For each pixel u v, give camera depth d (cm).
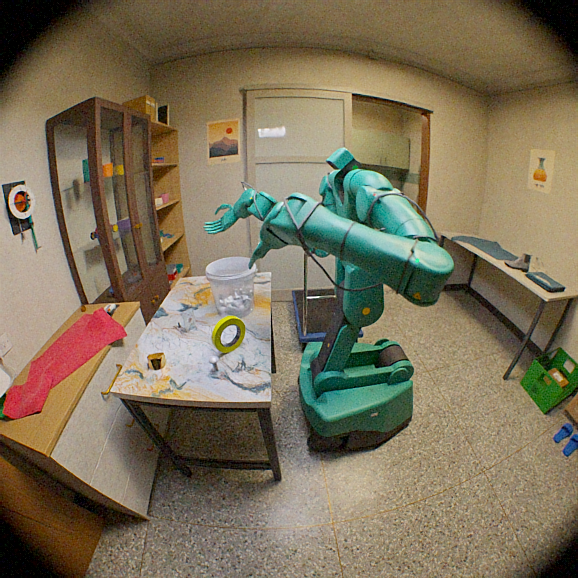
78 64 55.7
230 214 99.2
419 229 44.1
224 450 113.6
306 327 175.6
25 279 60.2
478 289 250.6
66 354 65.6
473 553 48.1
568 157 93.0
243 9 86.4
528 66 81.8
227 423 130.3
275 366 165.6
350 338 100.5
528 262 132.4
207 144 177.2
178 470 97.8
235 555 61.4
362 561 58.5
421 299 41.1
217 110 162.4
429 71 146.0
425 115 176.9
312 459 110.9
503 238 198.4
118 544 51.5
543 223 139.4
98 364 67.4
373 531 71.3
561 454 71.6
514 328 189.2
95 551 43.9
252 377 70.5
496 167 183.7
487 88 147.2
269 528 75.4
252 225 215.1
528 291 168.9
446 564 48.0
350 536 70.6
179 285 124.8
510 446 92.4
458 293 270.5
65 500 43.7
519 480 71.2
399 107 176.2
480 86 148.0
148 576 43.1
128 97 113.7
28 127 44.5
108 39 66.0
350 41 131.7
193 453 109.1
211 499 86.2
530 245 160.7
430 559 52.4
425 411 132.0
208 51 129.2
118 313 95.0
